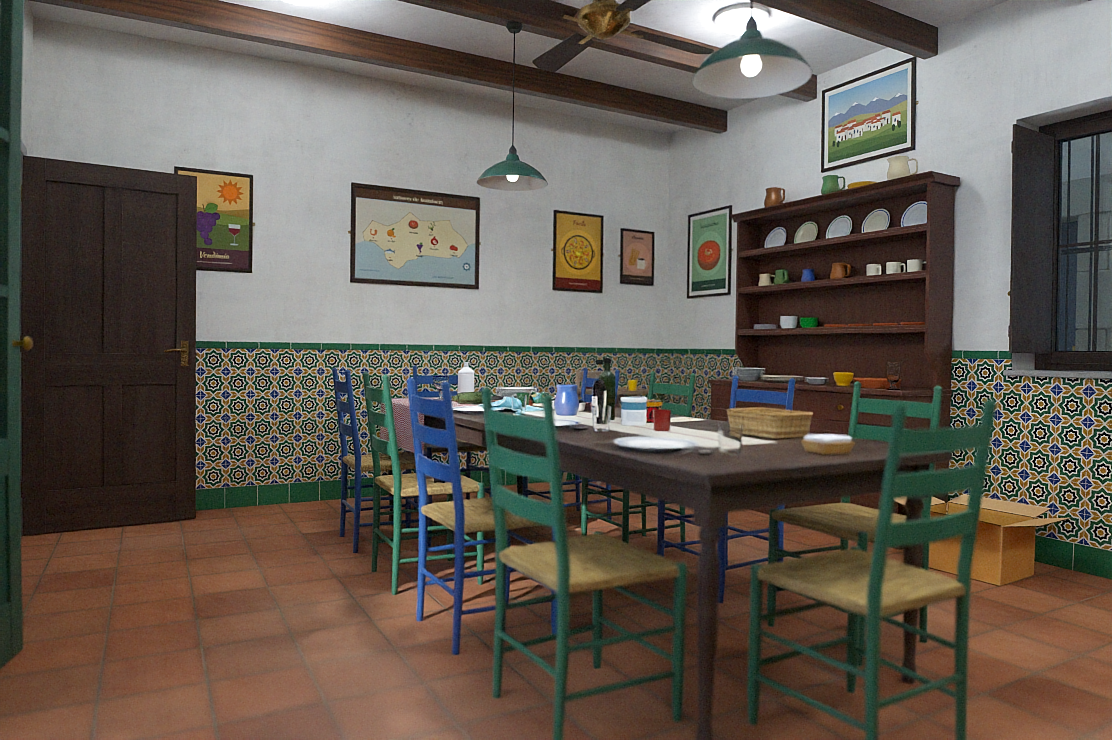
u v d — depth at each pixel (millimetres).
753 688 2062
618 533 4264
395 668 2410
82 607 2896
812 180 5044
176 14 3900
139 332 4251
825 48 4552
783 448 2325
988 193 3968
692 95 5449
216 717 2058
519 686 2295
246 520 4435
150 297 4278
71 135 4299
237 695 2194
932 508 3788
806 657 2536
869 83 4624
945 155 4187
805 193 5099
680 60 4428
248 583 3250
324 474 5062
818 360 4957
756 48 2216
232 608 2932
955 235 4137
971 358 4039
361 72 5067
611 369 6186
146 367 4264
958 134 4116
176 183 4327
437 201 5412
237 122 4744
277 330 4900
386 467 3823
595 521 4559
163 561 3551
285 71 4880
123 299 4200
